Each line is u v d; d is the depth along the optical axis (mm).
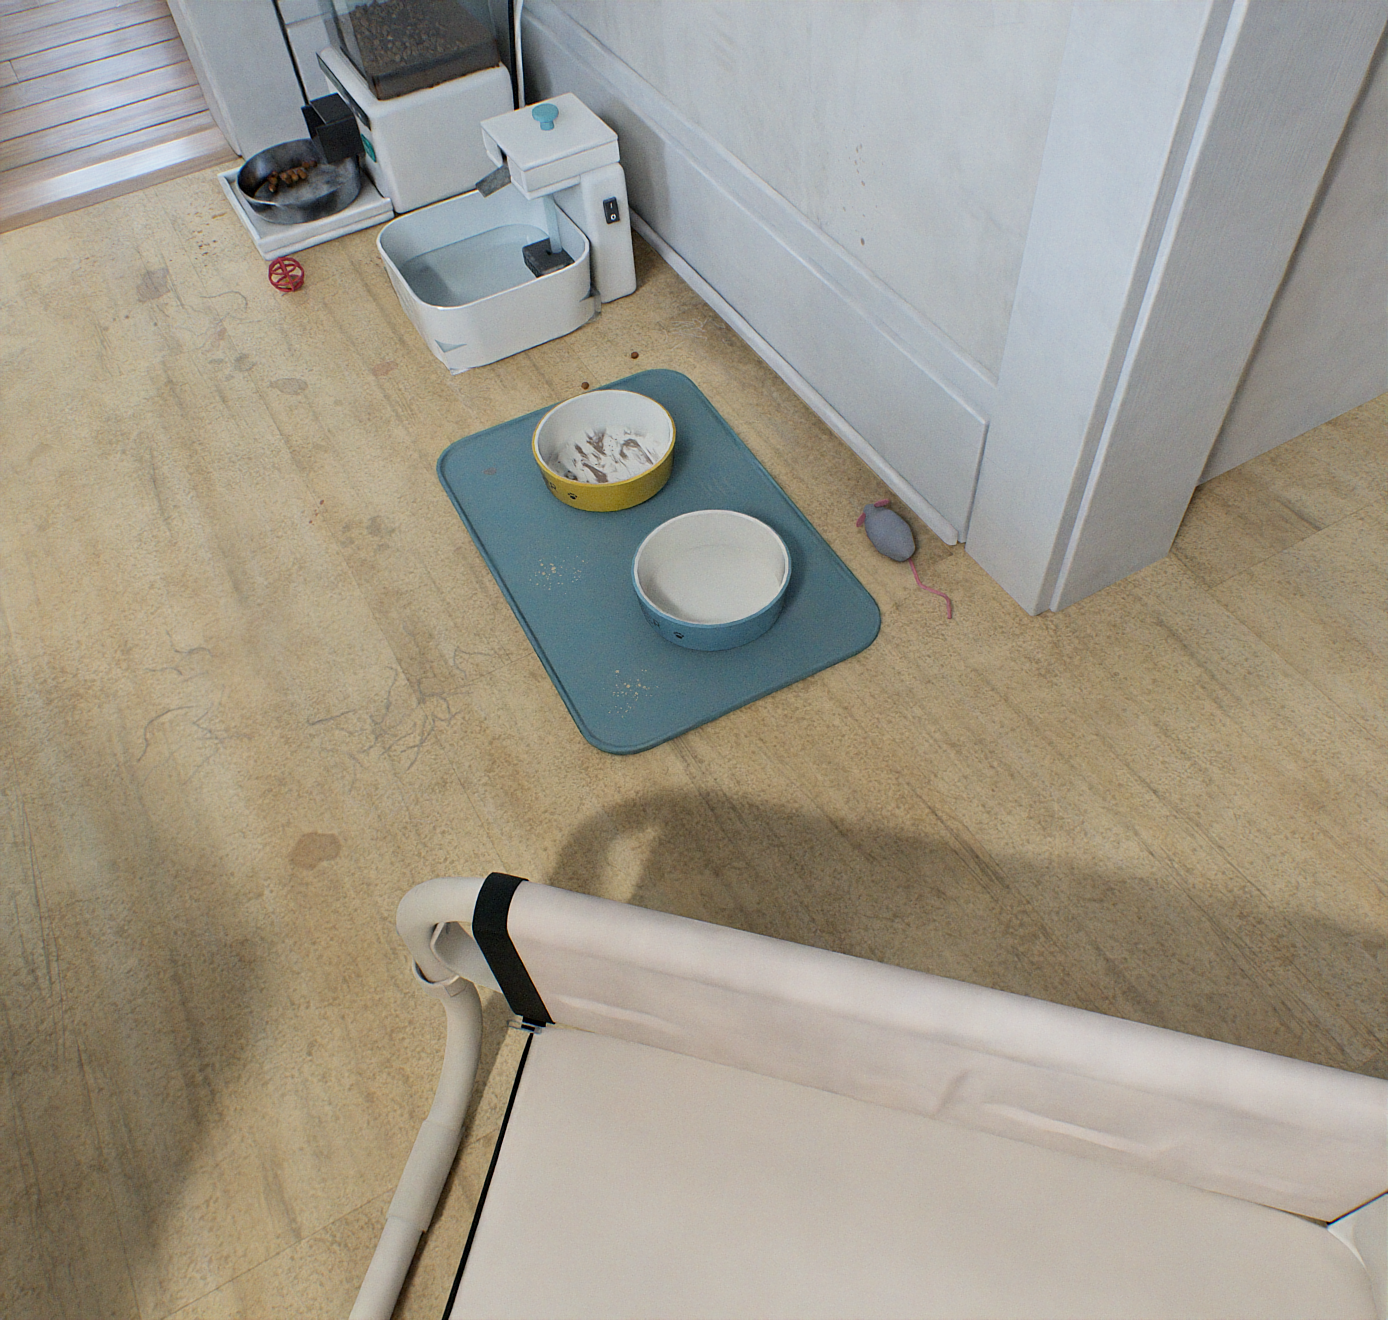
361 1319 645
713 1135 605
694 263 1247
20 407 1200
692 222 1206
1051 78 705
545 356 1199
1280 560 973
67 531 1083
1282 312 892
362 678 955
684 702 916
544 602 989
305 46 1414
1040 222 738
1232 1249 558
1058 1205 575
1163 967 767
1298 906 787
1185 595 957
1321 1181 525
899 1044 530
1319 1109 474
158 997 796
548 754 899
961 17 751
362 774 898
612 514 1048
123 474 1127
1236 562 975
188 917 832
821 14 883
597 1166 599
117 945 822
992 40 735
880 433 1045
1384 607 937
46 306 1309
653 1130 608
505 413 1148
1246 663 911
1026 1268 559
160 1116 747
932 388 937
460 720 923
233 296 1299
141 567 1049
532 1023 655
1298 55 615
